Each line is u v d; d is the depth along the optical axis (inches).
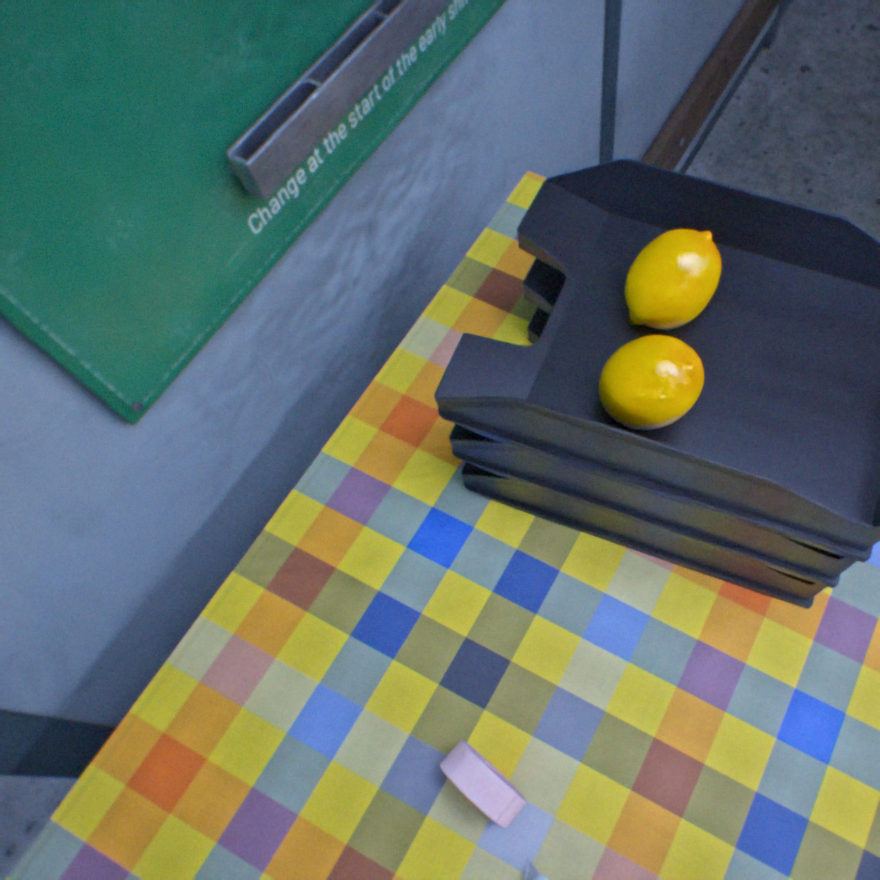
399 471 25.71
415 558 24.41
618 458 19.12
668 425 20.28
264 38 21.10
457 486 25.50
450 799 21.39
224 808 21.22
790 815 21.33
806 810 21.39
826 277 22.49
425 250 35.78
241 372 27.36
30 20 15.50
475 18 30.14
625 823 21.19
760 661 23.15
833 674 23.01
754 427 20.29
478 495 25.37
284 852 20.77
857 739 22.22
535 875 20.23
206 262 22.72
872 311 21.98
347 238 29.72
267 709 22.36
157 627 29.36
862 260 21.62
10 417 19.68
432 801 21.36
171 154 19.96
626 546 24.54
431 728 22.20
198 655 23.01
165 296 21.84
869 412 20.54
